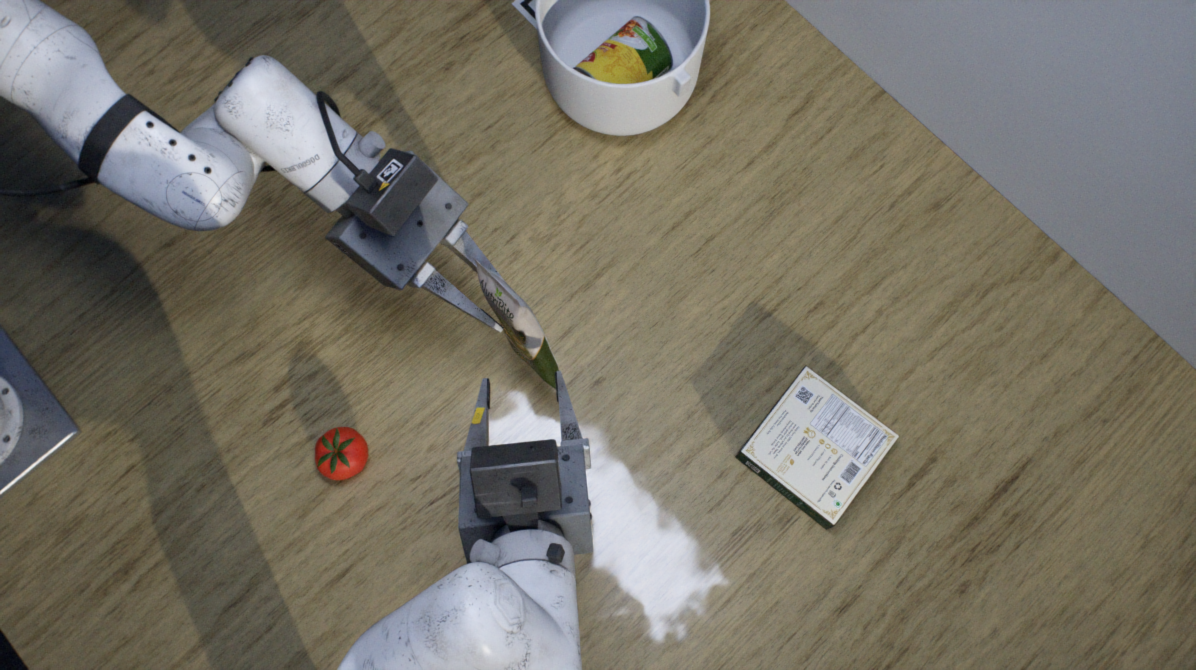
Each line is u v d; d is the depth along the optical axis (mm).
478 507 729
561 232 1179
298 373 1119
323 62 1238
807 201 1199
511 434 1105
